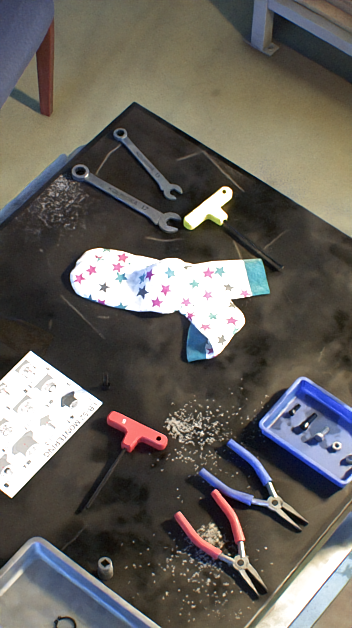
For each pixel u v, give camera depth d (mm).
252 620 2183
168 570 2224
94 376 2403
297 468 2319
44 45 3649
